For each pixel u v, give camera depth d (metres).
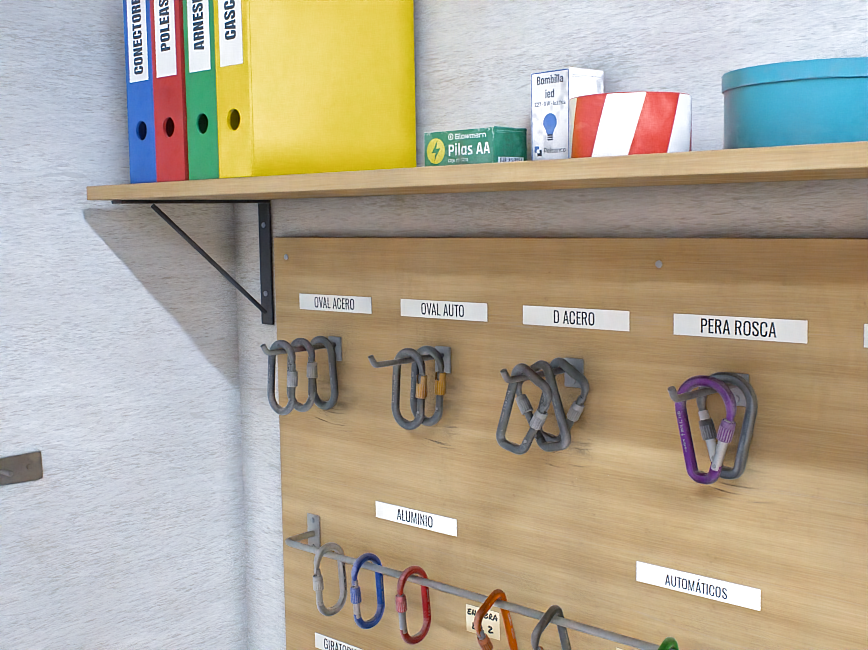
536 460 1.444
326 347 1.653
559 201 1.411
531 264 1.425
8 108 1.577
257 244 1.832
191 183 1.433
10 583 1.615
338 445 1.705
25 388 1.617
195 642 1.855
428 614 1.554
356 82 1.467
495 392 1.483
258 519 1.888
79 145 1.659
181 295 1.801
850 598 1.172
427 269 1.549
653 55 1.303
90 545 1.705
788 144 0.987
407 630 1.633
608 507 1.373
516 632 1.490
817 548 1.192
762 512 1.233
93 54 1.668
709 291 1.256
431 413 1.566
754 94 1.009
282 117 1.381
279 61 1.374
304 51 1.401
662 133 1.135
